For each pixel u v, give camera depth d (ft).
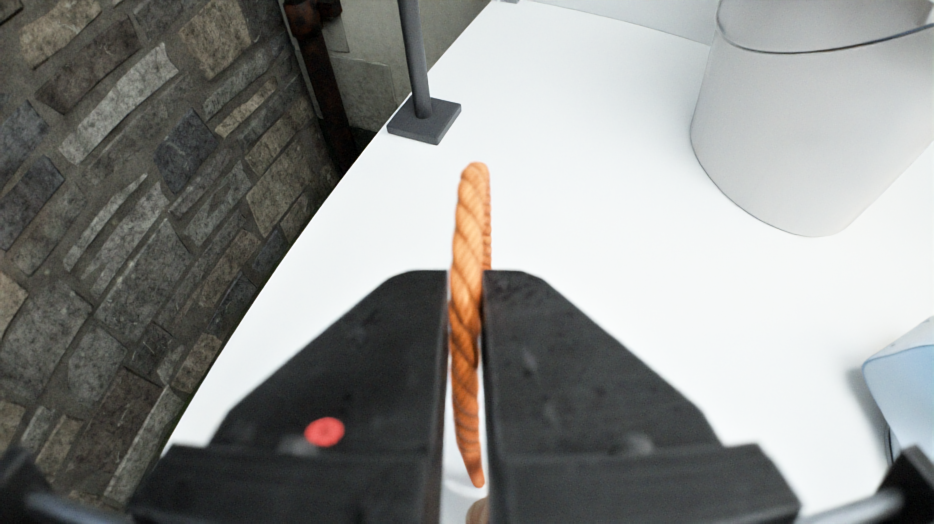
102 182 2.531
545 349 0.275
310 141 4.649
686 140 1.476
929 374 0.725
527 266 1.227
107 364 2.928
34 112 1.885
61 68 1.956
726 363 1.048
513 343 0.281
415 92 1.416
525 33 1.864
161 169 2.978
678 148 1.454
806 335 1.068
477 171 0.419
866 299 1.110
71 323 2.528
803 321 1.091
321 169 5.008
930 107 0.704
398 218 1.332
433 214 1.334
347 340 0.283
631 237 1.264
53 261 2.305
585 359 0.264
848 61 0.749
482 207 0.398
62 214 2.285
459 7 2.916
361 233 1.309
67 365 2.558
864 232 1.242
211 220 3.671
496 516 0.188
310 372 0.250
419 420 0.215
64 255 2.381
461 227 0.378
